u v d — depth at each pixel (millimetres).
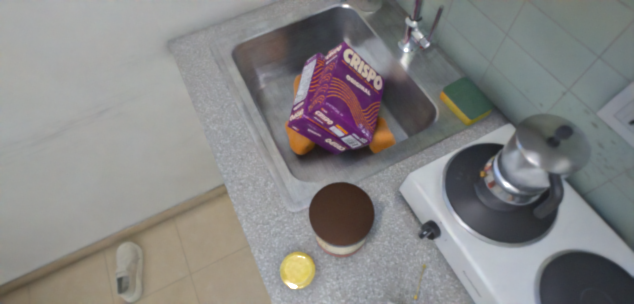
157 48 881
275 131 932
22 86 801
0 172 965
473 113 686
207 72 820
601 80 507
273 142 715
